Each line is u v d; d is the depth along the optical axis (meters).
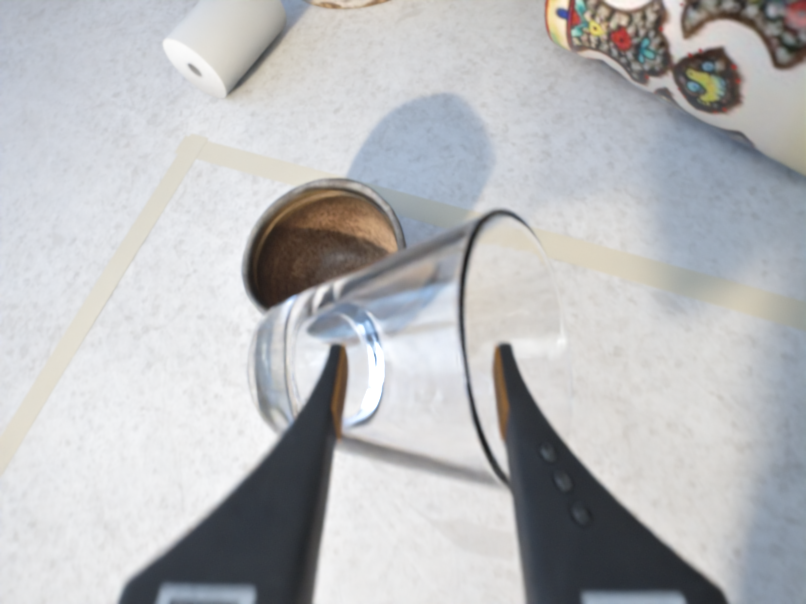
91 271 0.401
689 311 0.314
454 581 0.283
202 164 0.422
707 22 0.277
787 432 0.282
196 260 0.388
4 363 0.384
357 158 0.398
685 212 0.338
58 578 0.319
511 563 0.281
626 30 0.311
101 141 0.451
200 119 0.441
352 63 0.435
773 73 0.267
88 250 0.409
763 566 0.261
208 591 0.105
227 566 0.109
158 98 0.459
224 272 0.380
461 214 0.365
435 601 0.281
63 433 0.355
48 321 0.391
